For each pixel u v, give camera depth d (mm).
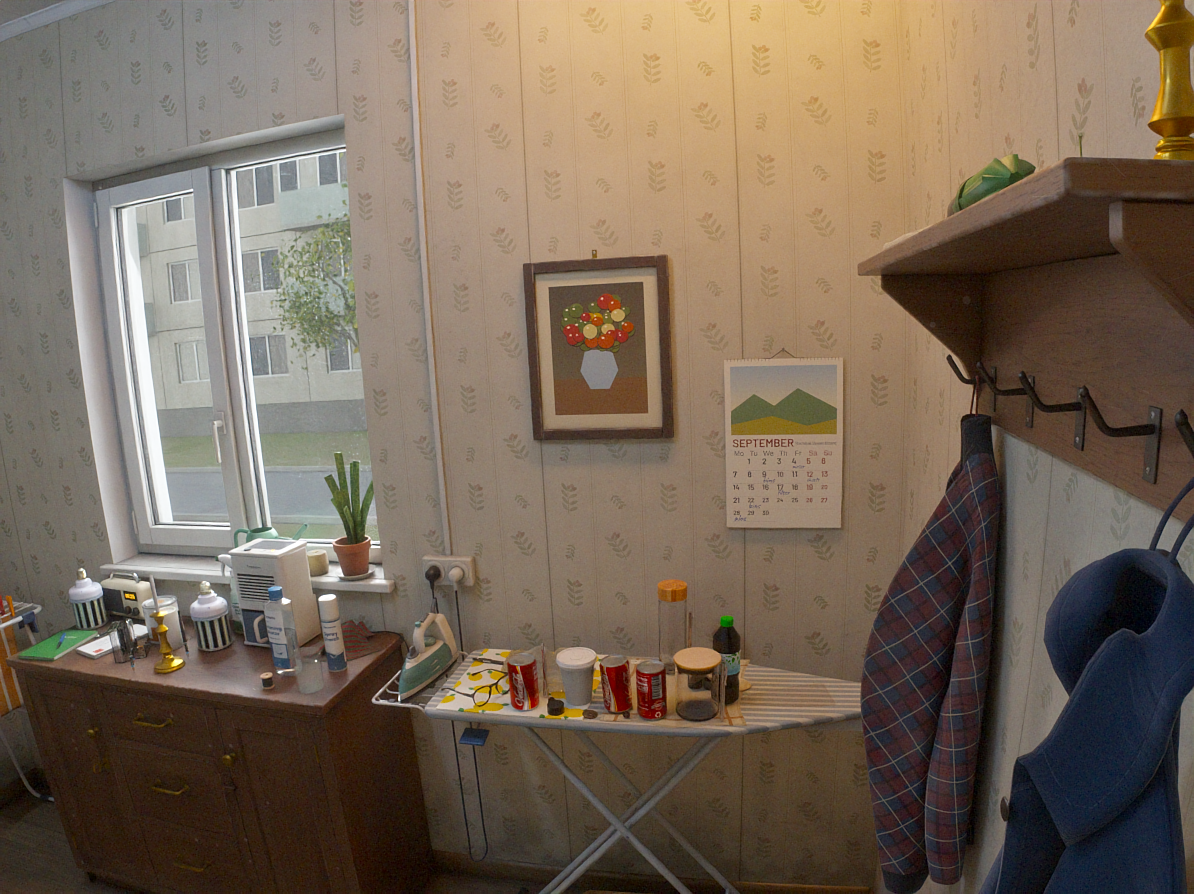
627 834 1761
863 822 2011
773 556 1902
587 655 1705
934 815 1063
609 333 1855
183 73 1942
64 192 2109
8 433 2358
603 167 1781
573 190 1807
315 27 1840
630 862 2190
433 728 2223
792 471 1837
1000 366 994
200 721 1847
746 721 1591
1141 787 418
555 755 1757
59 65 2018
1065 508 807
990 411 1048
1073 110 720
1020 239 542
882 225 1681
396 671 2131
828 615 1905
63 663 1941
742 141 1704
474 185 1852
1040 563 887
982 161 1070
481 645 2125
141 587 2233
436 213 1886
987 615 1014
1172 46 400
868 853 2029
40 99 2057
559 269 1837
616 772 1917
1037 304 839
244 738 1832
